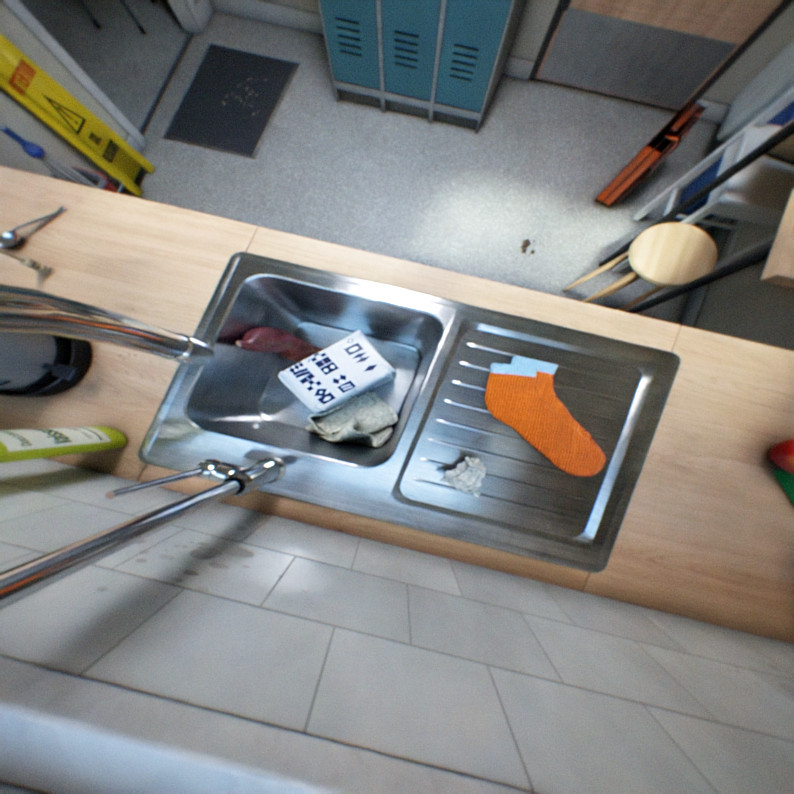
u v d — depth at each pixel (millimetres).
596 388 376
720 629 345
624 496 360
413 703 166
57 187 388
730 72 1192
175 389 368
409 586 280
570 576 358
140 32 1388
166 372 373
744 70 1177
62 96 1022
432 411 374
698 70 1209
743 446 367
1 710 121
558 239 1327
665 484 364
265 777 119
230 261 377
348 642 198
